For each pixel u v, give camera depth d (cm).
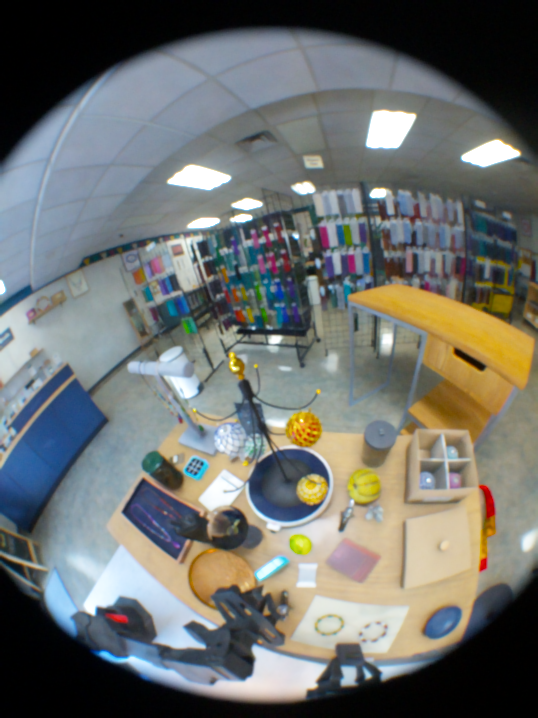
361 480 37.8
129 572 26.3
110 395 287.5
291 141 147.7
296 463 50.7
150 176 142.2
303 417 30.7
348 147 158.7
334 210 135.5
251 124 98.4
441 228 111.5
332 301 195.3
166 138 71.3
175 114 44.6
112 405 255.3
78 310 286.0
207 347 343.4
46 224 67.8
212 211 433.9
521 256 175.6
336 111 72.9
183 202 290.7
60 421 143.6
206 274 237.0
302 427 30.0
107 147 42.0
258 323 263.6
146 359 385.2
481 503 50.7
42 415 118.4
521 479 37.5
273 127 109.6
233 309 270.0
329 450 56.5
